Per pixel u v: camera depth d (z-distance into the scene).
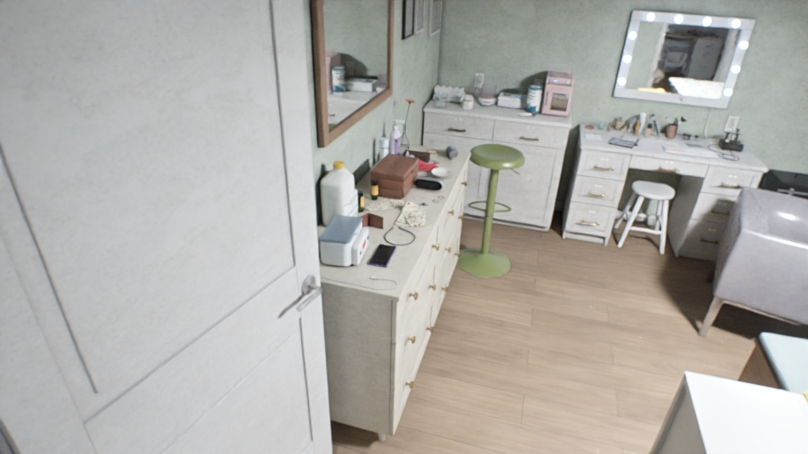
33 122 0.754
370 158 2.663
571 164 4.001
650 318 2.980
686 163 3.261
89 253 0.894
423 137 3.746
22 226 0.784
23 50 0.716
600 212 3.597
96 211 0.885
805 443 1.325
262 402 1.522
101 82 0.833
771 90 3.358
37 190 0.785
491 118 3.515
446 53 3.867
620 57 3.534
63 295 0.869
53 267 0.840
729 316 3.016
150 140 0.947
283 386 1.607
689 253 3.597
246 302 1.331
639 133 3.647
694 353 2.720
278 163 1.312
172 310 1.106
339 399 2.064
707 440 1.331
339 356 1.939
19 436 0.854
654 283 3.306
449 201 2.529
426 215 2.229
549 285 3.251
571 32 3.549
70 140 0.812
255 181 1.242
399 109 3.052
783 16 3.142
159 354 1.112
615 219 4.105
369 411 2.046
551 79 3.456
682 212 3.625
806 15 3.104
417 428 2.241
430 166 2.689
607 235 3.656
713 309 2.744
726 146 3.369
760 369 2.161
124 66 0.862
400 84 2.984
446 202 2.359
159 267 1.044
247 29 1.090
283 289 1.465
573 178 3.709
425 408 2.342
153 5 0.880
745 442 1.327
